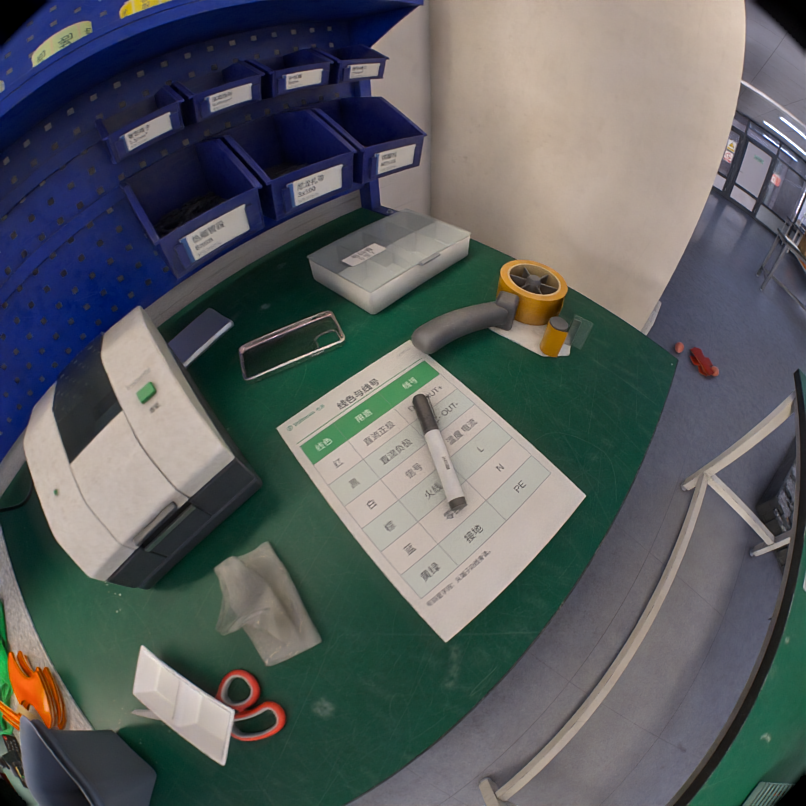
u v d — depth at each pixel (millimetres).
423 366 420
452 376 409
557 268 746
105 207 288
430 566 292
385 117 417
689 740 459
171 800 114
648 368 411
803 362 1452
